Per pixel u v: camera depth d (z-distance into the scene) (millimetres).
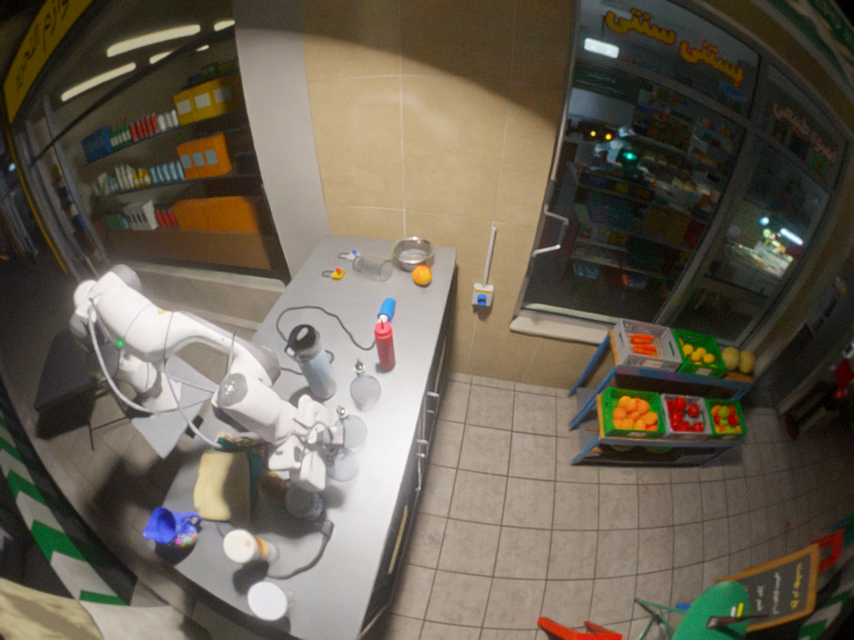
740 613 390
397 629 1108
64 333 1480
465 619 1143
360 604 523
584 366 1897
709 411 1336
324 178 1364
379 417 870
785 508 1035
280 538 621
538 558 1356
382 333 858
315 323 1114
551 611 1121
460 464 1783
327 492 717
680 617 853
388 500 709
